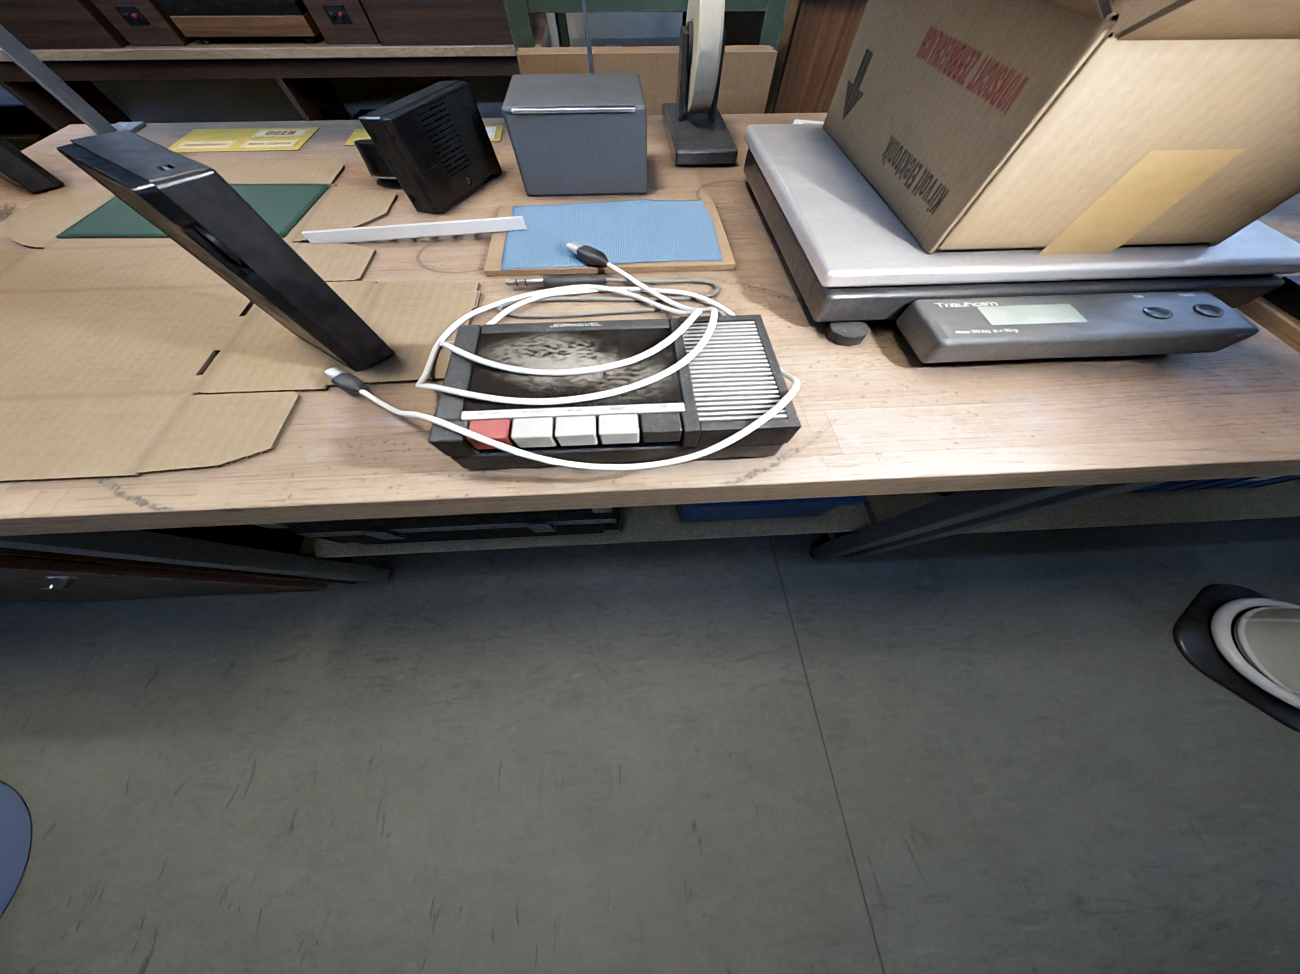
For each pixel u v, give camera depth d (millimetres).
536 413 184
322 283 199
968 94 202
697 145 405
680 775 744
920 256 239
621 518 768
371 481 210
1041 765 754
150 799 723
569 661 847
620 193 381
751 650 860
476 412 185
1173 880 671
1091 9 146
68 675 830
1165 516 889
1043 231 225
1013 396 244
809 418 234
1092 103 166
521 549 981
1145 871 676
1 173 367
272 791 729
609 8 607
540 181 366
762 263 321
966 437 227
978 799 727
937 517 544
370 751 762
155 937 632
